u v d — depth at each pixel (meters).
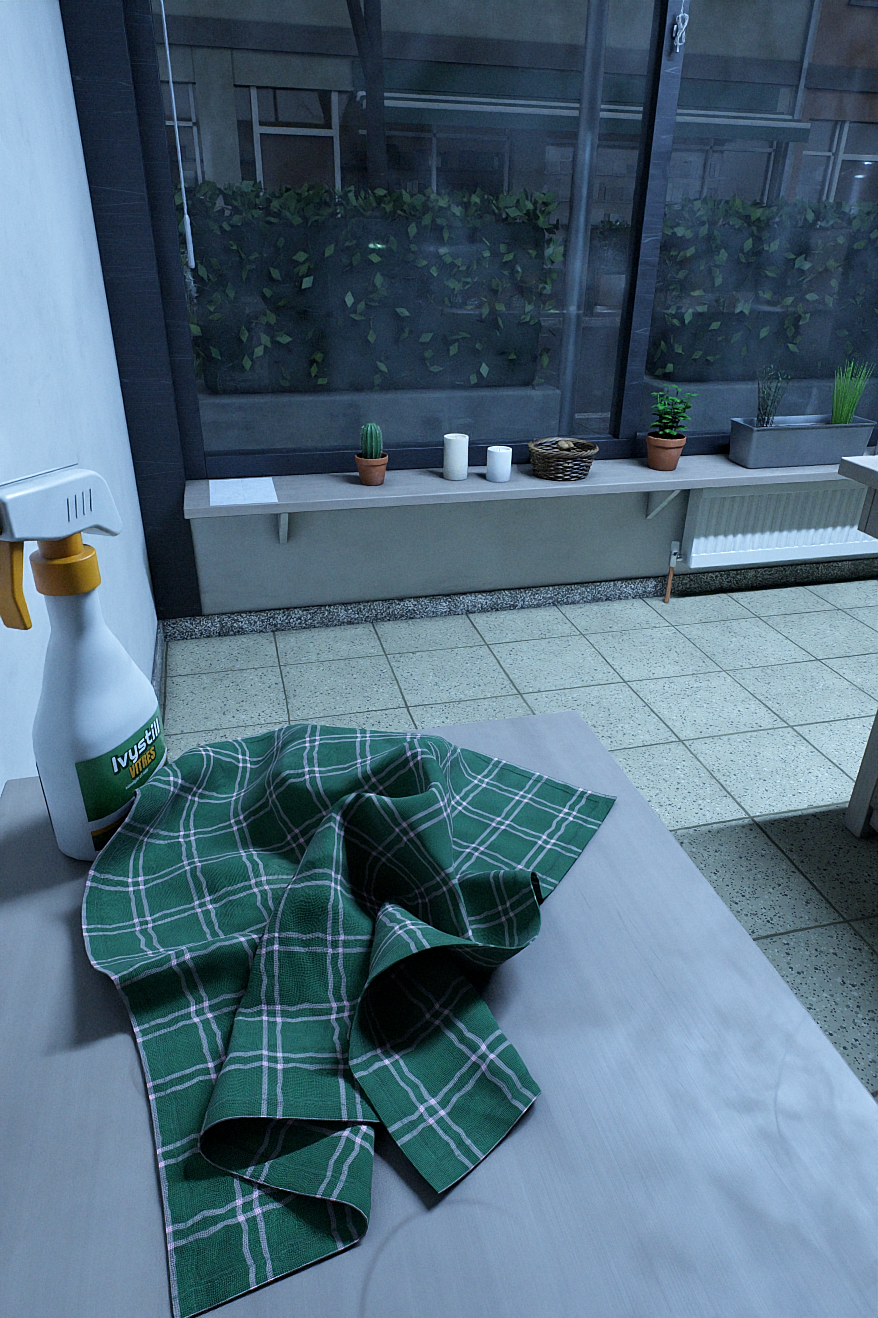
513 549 2.568
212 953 0.406
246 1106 0.339
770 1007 0.412
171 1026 0.393
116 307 1.997
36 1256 0.307
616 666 2.325
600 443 2.544
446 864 0.434
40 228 1.269
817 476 2.489
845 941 1.436
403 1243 0.313
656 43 2.123
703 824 1.712
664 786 1.827
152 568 2.307
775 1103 0.366
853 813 1.679
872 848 1.655
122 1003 0.407
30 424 1.066
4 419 0.942
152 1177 0.333
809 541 2.714
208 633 2.434
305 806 0.503
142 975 0.392
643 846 0.517
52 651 0.456
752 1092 0.371
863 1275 0.306
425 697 2.154
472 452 2.455
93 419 1.588
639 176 2.272
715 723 2.065
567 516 2.563
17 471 0.975
